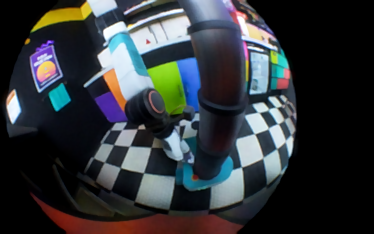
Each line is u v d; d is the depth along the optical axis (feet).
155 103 0.566
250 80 1.804
